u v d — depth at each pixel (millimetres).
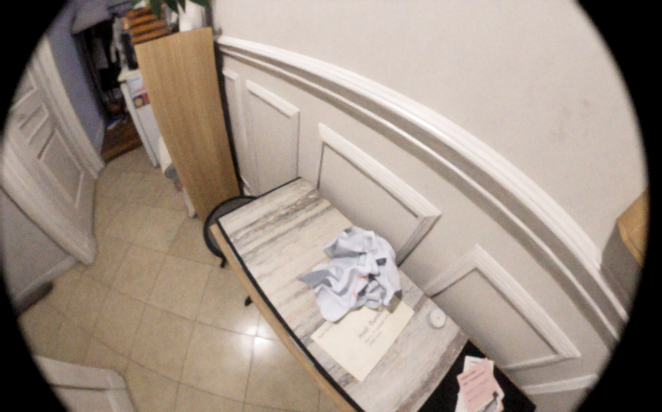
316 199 514
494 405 222
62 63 867
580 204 143
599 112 93
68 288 776
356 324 335
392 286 320
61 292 739
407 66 255
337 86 363
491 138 214
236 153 1113
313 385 783
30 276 597
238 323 934
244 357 830
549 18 90
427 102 262
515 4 109
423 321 345
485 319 316
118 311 814
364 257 374
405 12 209
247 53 548
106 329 727
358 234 415
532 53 126
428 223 350
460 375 272
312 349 304
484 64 176
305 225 463
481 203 262
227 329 904
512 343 273
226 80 783
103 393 426
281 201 499
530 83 145
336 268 373
